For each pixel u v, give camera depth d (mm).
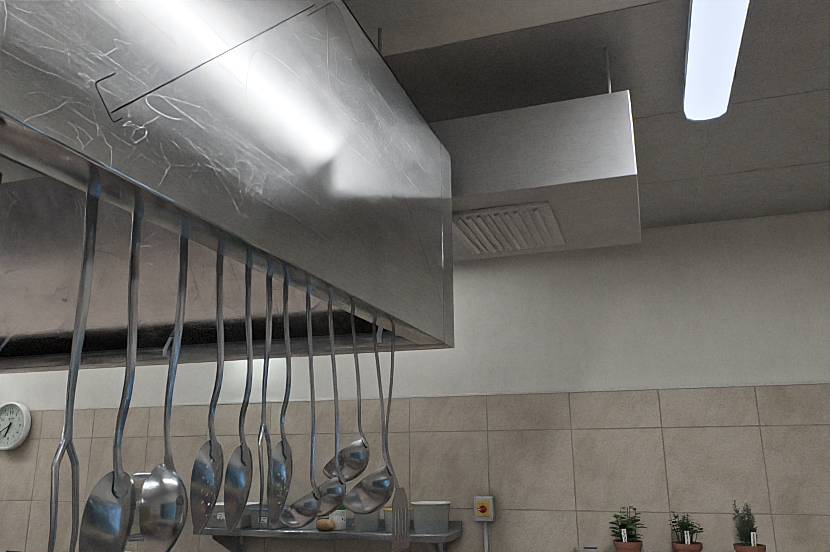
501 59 1906
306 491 3601
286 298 1009
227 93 786
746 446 2993
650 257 3329
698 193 2906
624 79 2013
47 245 1654
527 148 1838
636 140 2408
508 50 1864
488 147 1876
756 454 2973
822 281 3061
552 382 3336
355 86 1167
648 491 3075
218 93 768
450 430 3433
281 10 932
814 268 3084
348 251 1076
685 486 3032
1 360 2071
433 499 3377
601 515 3114
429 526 3336
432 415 3481
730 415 3043
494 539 3238
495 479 3304
